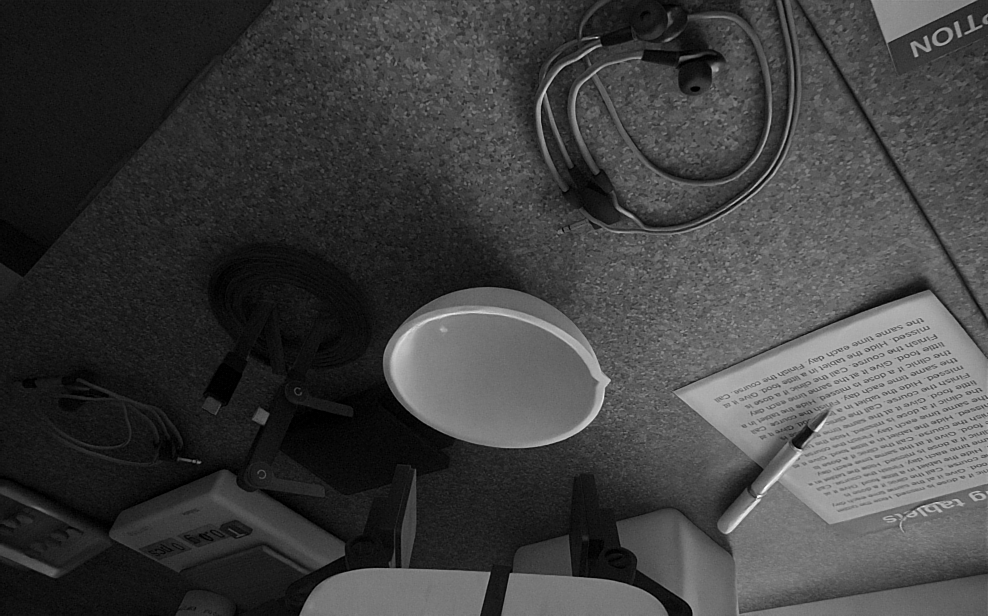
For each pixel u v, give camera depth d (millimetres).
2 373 537
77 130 1539
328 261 400
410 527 263
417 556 654
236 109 337
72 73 1437
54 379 496
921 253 336
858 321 370
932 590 551
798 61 278
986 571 525
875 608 571
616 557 231
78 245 422
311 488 371
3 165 1645
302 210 376
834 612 590
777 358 399
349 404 473
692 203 335
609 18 280
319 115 332
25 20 1367
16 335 498
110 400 508
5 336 501
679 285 373
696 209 337
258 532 588
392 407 486
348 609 188
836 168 311
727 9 271
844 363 394
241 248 403
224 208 383
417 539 629
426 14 290
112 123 1511
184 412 537
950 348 373
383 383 466
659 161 322
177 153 361
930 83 279
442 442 502
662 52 278
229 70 323
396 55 305
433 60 304
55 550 773
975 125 288
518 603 191
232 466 586
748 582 593
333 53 309
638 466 497
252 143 350
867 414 421
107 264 430
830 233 335
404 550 249
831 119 295
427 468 494
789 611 615
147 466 588
